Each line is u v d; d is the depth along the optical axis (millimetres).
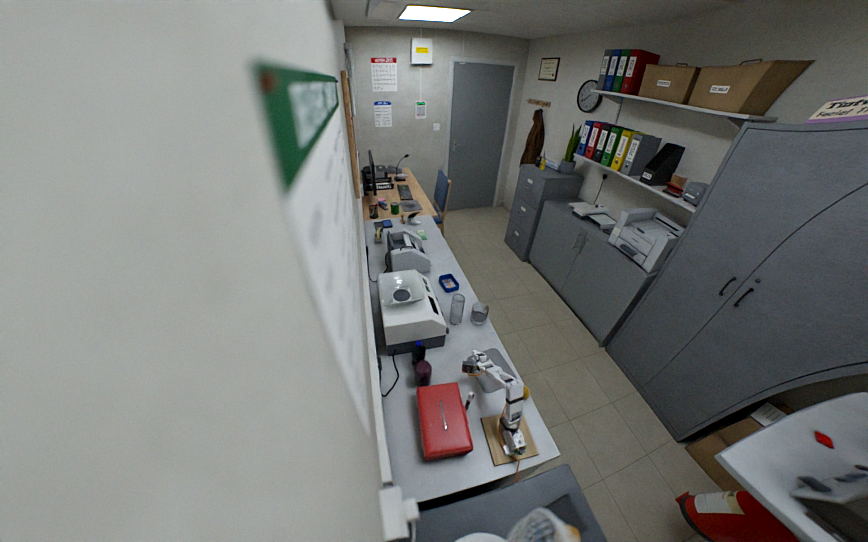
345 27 2430
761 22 1032
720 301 1110
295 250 167
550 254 2523
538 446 830
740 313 1015
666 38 1420
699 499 857
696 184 1305
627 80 1573
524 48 2888
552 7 1549
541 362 1926
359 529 199
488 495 549
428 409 877
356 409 336
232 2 89
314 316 194
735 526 742
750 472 546
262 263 112
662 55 1478
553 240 2453
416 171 3584
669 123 1559
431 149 3444
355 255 757
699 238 1202
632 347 1711
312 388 159
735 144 962
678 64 1394
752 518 706
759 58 1046
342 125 829
